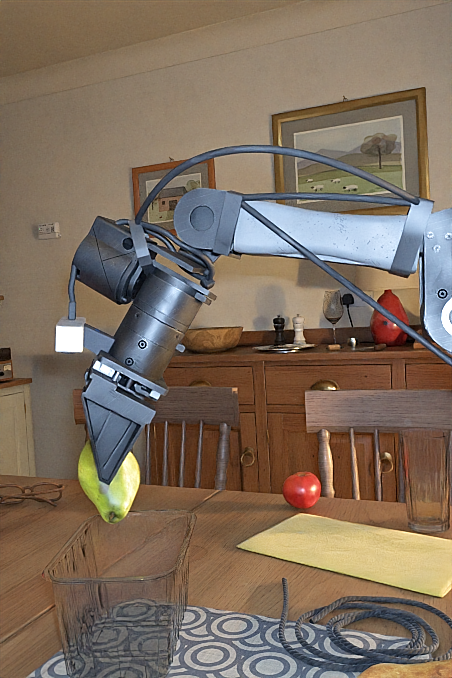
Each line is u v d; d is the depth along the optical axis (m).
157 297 0.625
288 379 2.470
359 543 0.884
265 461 2.531
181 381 2.659
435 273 0.556
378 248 0.575
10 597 0.785
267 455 2.526
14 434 3.442
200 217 0.625
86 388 0.601
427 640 0.634
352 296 2.803
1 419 3.359
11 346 3.610
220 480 1.515
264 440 2.527
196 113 3.062
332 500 1.093
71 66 3.257
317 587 0.765
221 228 0.604
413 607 0.702
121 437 0.623
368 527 0.939
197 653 0.626
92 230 0.646
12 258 3.567
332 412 1.376
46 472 3.568
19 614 0.739
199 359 2.594
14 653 0.654
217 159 3.034
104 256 0.637
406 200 0.551
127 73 3.193
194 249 0.627
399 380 2.302
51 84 3.369
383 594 0.737
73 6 2.650
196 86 3.053
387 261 0.574
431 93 2.634
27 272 3.531
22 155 3.493
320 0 2.707
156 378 0.644
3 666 0.630
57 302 3.462
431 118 2.640
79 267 0.646
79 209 3.366
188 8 2.725
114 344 0.636
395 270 0.575
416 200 0.545
